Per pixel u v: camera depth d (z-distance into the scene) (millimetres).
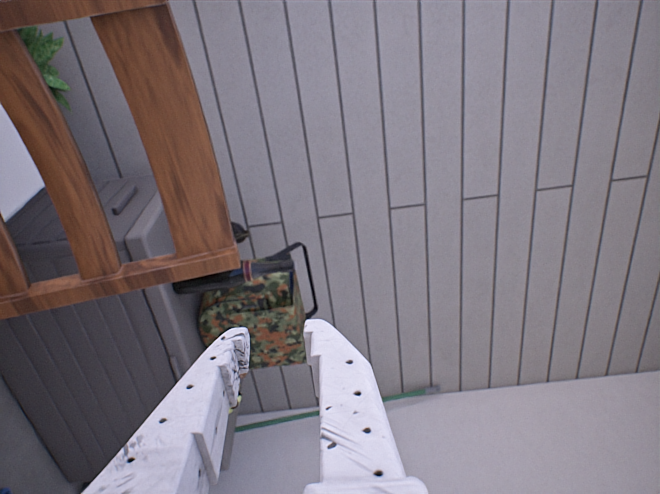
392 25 1449
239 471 2000
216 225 707
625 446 1869
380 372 2137
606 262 1874
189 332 1347
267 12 1426
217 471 105
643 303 1974
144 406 1409
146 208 1260
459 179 1695
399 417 2128
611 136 1628
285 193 1710
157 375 1345
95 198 666
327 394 103
